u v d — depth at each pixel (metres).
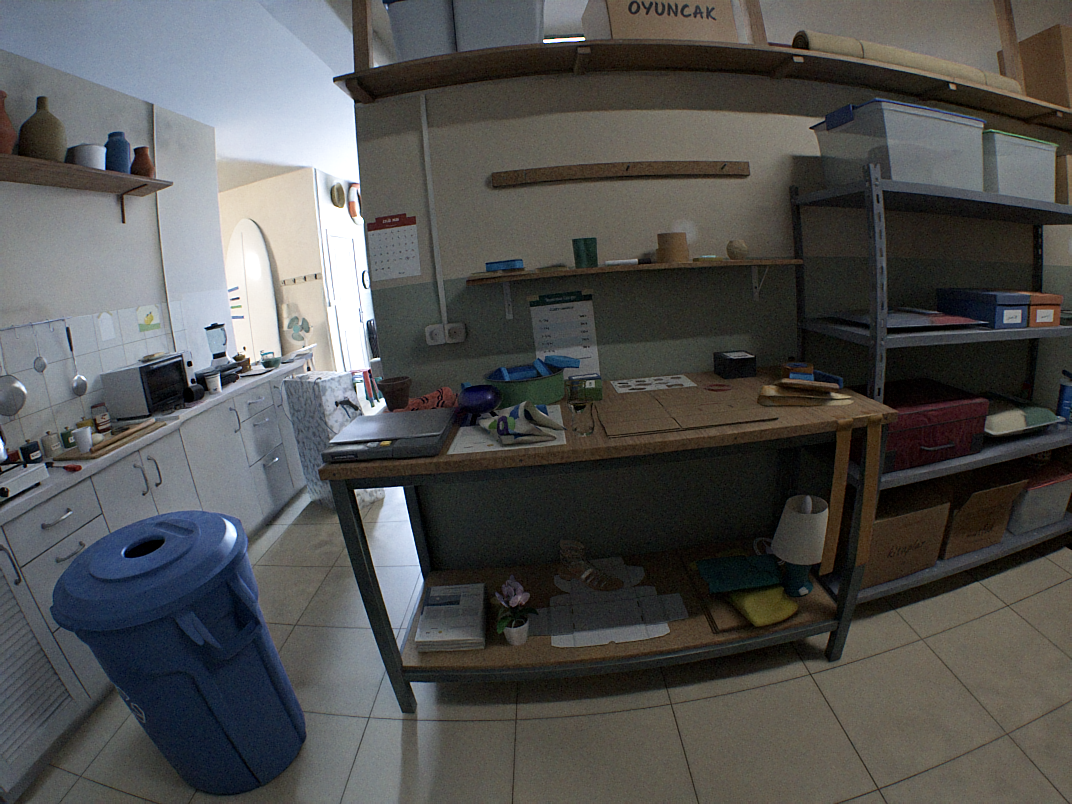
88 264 1.907
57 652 1.087
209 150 2.945
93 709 1.205
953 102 1.402
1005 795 0.681
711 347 1.713
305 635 1.778
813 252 1.614
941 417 1.295
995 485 1.503
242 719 1.012
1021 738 0.798
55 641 1.092
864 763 0.937
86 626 0.760
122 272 2.176
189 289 2.828
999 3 1.275
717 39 1.316
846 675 1.261
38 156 1.362
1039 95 1.354
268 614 1.909
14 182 1.378
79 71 1.589
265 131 3.386
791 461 1.751
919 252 1.593
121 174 1.844
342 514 1.197
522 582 1.767
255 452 2.678
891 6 1.813
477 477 1.175
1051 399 1.738
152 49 1.694
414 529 1.832
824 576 1.577
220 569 0.997
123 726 1.173
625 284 1.663
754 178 1.554
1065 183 1.072
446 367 1.742
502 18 1.313
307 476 3.052
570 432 1.238
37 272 1.573
